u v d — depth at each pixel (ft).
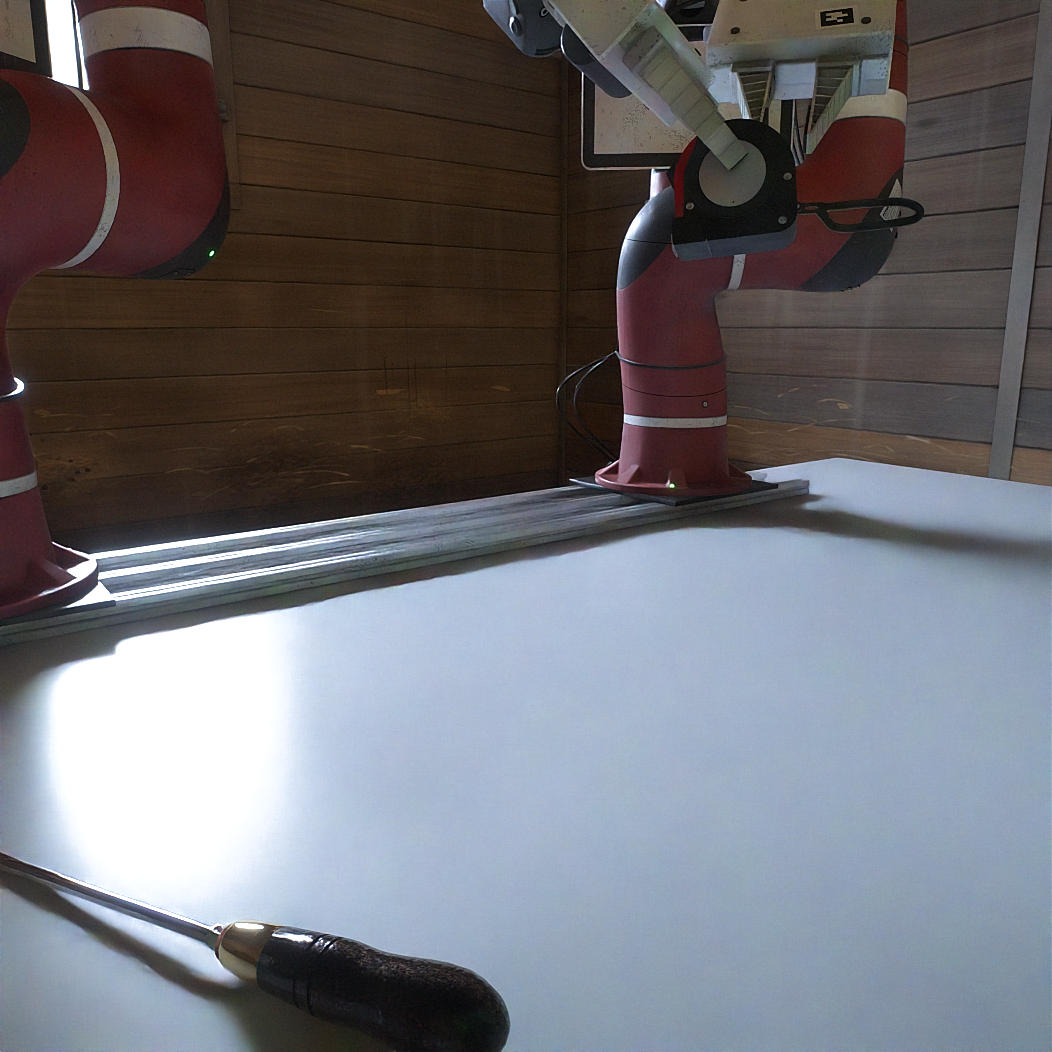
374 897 1.137
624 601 2.384
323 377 9.067
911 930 1.069
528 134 10.090
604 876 1.182
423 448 9.987
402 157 9.158
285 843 1.257
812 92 1.836
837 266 3.095
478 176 9.773
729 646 2.044
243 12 7.913
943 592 2.460
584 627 2.176
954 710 1.694
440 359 9.910
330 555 2.787
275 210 8.432
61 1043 0.895
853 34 1.718
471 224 9.830
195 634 2.124
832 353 7.864
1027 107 6.260
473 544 2.832
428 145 9.325
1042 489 4.056
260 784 1.421
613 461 4.047
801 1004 0.952
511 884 1.165
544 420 11.015
